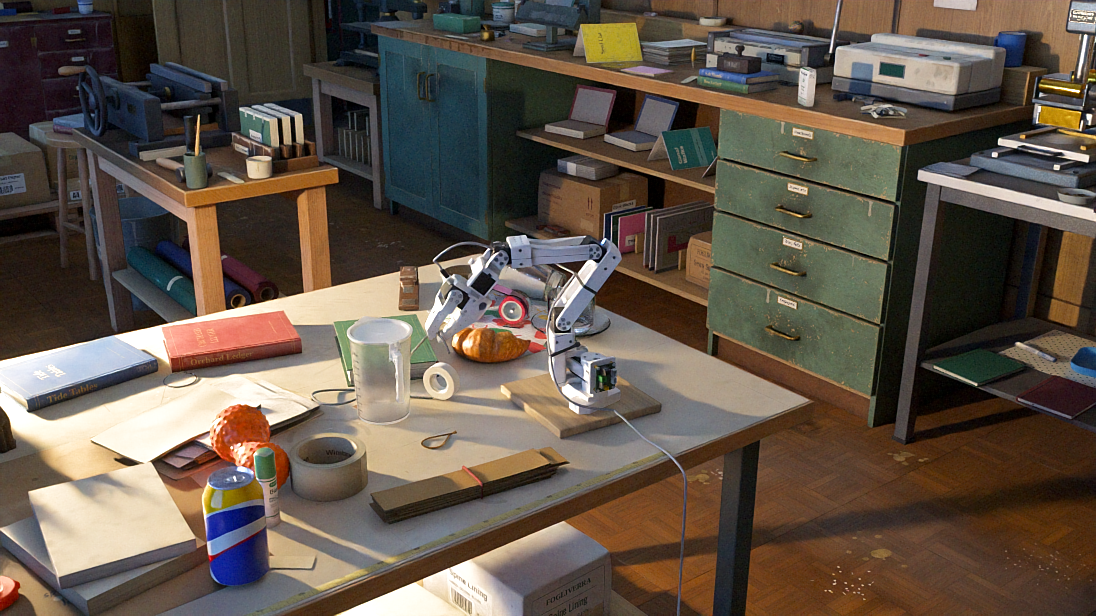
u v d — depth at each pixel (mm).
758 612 2460
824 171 3208
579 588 1995
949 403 3455
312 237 3292
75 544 1261
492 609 1978
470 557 1361
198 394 1668
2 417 1533
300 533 1360
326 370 1811
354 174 6081
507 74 4495
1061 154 2837
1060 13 3243
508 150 4608
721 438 1602
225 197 3057
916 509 2869
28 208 4895
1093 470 3066
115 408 1676
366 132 5678
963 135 3142
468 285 1579
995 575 2598
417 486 1427
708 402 1710
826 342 3338
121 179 3560
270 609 1217
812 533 2760
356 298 2123
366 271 4579
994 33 3418
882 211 3078
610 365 1625
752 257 3505
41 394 1669
